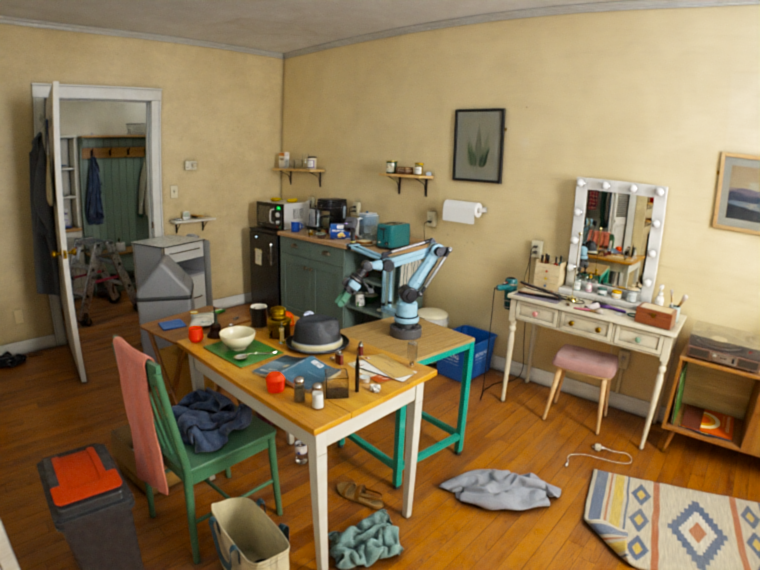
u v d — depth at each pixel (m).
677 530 1.811
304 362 1.750
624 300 2.729
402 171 3.686
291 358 1.838
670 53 2.387
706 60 2.260
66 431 2.368
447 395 3.169
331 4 3.034
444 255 2.230
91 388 2.895
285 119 4.799
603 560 1.695
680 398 2.520
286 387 1.623
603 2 2.536
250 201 4.770
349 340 2.087
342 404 1.530
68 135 4.350
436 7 3.028
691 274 2.557
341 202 4.207
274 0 2.922
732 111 2.228
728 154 2.276
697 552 1.664
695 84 2.334
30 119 3.016
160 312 2.976
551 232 3.137
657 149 2.567
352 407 1.514
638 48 2.506
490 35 3.145
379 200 4.122
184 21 3.284
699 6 2.205
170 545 1.693
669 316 2.292
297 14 3.262
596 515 1.963
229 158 4.476
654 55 2.453
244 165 4.623
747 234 2.297
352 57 4.044
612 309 2.645
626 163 2.713
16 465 2.001
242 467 2.277
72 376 3.026
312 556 1.734
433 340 2.278
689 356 2.290
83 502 1.267
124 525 1.375
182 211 4.218
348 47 4.054
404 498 1.970
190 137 4.112
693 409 2.539
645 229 2.637
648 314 2.376
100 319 4.206
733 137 2.254
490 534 1.889
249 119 4.545
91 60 3.258
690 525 1.832
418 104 3.673
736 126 2.230
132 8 2.849
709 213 2.428
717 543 1.698
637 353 2.859
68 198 4.727
